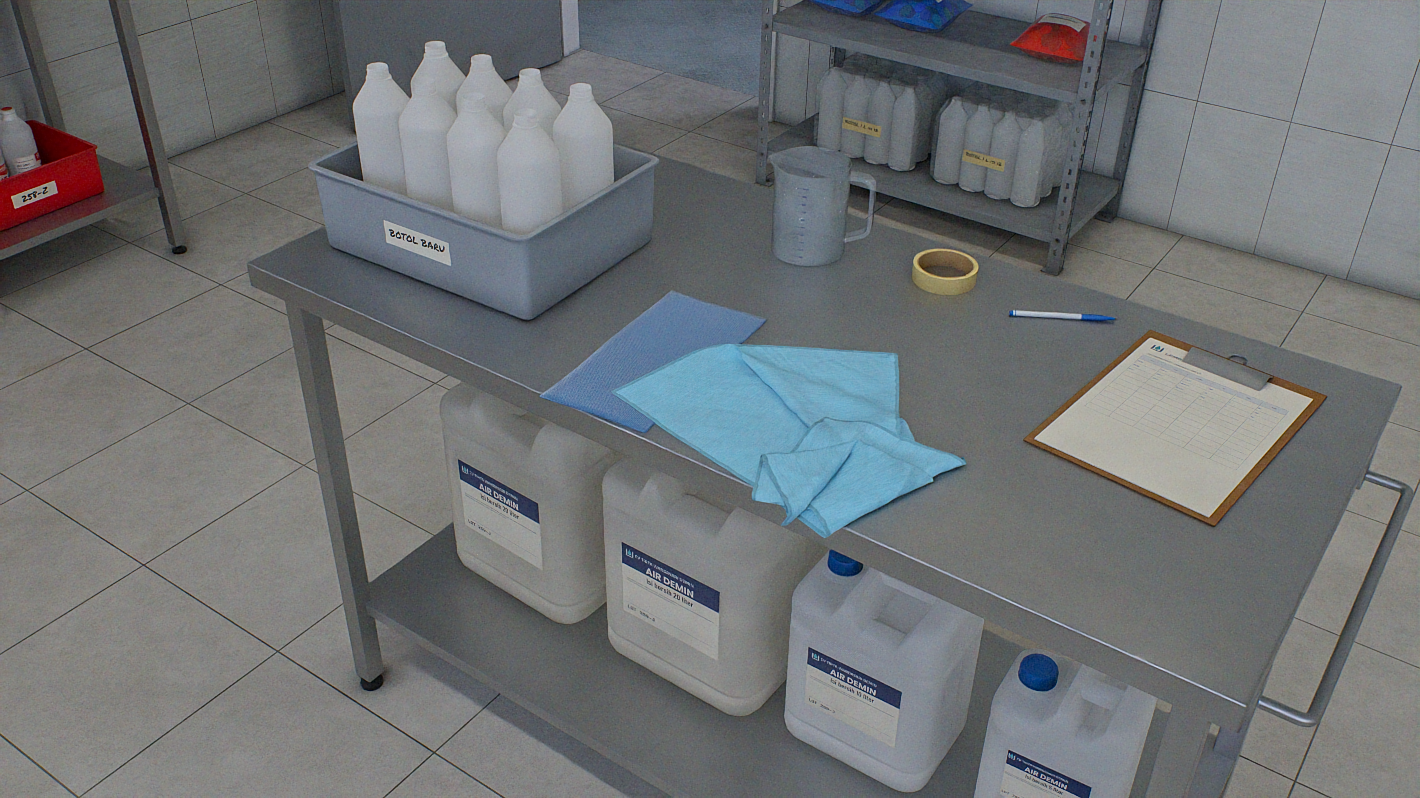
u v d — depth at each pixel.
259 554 2.620
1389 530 1.507
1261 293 3.545
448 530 2.381
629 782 2.164
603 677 2.088
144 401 3.057
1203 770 1.951
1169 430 1.531
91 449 2.901
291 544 2.646
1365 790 2.173
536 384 1.602
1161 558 1.351
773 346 1.678
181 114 4.163
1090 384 1.612
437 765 2.188
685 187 2.071
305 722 2.262
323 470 2.053
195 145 4.243
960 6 3.710
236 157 4.192
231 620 2.465
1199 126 3.653
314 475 2.833
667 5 5.521
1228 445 1.508
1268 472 1.474
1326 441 1.525
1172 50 3.602
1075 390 1.606
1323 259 3.621
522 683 2.075
